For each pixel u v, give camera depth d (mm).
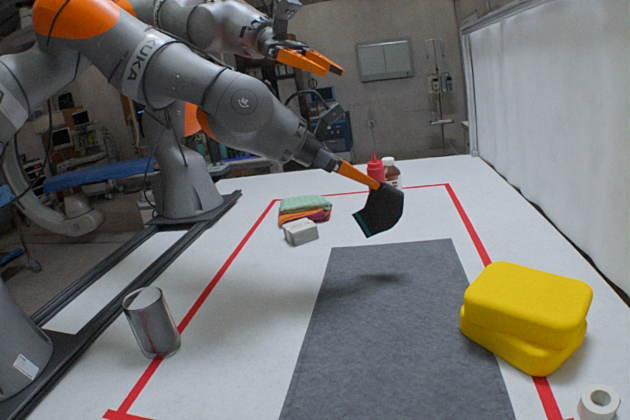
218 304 766
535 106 913
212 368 570
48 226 3735
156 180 1321
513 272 544
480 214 1004
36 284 2976
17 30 2918
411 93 5229
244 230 1170
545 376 427
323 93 4816
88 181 3334
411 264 803
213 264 961
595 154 627
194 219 1235
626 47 454
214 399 500
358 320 644
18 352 483
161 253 1078
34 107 540
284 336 635
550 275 514
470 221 971
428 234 942
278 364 565
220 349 618
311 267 873
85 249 3750
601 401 348
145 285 865
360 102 5417
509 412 386
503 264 573
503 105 1199
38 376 501
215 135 630
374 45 5018
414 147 5483
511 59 1034
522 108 1001
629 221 521
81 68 628
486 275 552
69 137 5700
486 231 897
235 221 1264
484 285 527
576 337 411
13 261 2964
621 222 544
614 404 319
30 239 4430
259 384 525
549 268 678
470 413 402
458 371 479
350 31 5095
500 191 1149
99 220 3803
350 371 523
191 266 965
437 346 540
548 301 456
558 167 809
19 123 518
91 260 3415
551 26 713
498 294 498
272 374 544
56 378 538
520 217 936
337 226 1091
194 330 681
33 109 541
